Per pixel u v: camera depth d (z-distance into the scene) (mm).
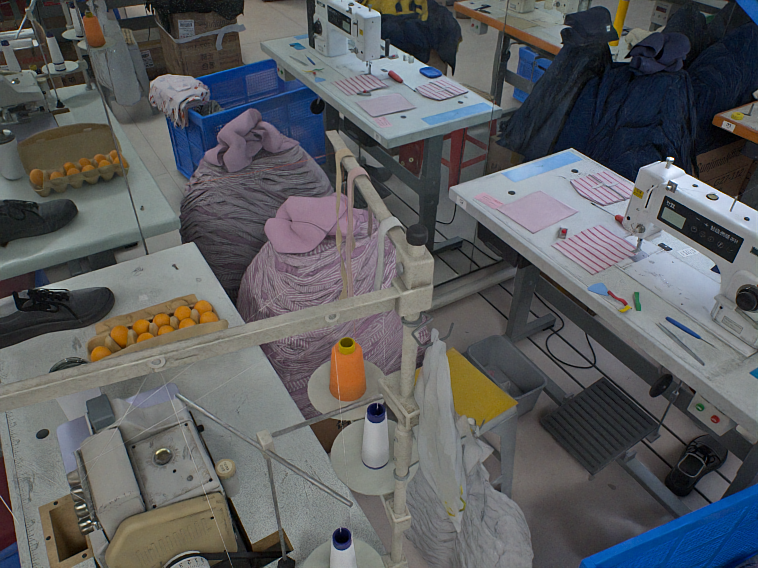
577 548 1874
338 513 1132
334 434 2061
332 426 2024
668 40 2240
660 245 1786
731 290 1466
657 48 2153
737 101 2571
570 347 2526
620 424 2083
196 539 984
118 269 1669
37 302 1436
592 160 2174
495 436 2183
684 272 1689
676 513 1893
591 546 1880
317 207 1645
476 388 1726
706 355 1453
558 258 1734
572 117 2421
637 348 2527
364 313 596
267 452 819
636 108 2273
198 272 1664
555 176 2085
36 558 1063
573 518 1949
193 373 1387
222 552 1039
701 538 1523
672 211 1543
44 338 1466
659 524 1939
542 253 1751
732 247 1436
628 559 1399
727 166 2825
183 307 1460
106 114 1528
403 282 596
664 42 2240
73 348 1442
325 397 1034
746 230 1399
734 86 2518
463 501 658
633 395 2336
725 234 1441
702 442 2112
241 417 1296
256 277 1726
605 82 2335
